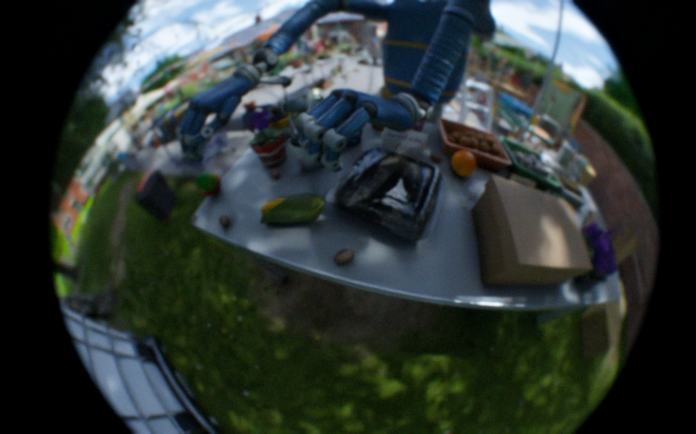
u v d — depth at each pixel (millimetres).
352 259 328
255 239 356
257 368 672
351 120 239
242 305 883
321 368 703
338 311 885
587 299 183
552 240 199
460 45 240
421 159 497
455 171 438
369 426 496
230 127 2431
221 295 907
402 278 303
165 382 355
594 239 181
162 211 1190
